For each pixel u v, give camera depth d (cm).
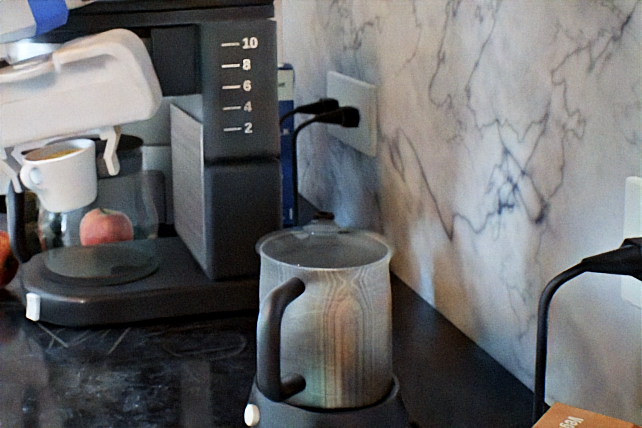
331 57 122.5
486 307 82.8
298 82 139.0
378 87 106.0
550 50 69.8
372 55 107.3
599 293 65.5
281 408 65.5
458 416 72.2
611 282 64.0
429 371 80.2
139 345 88.4
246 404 75.7
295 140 110.7
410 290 99.5
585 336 67.6
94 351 87.5
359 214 115.3
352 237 71.3
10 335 92.2
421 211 96.0
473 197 84.0
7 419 75.0
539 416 57.6
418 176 96.2
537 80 71.9
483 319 83.6
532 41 72.3
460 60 84.9
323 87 126.8
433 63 90.7
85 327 93.4
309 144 135.3
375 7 105.4
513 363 78.6
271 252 70.3
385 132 104.7
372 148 107.8
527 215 74.7
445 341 86.2
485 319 83.2
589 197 66.0
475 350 83.9
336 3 119.0
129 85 75.1
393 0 99.9
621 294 61.5
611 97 62.7
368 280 63.6
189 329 91.7
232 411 74.6
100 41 74.5
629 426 46.8
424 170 94.6
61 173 77.6
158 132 119.6
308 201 137.4
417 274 98.1
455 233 88.2
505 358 79.9
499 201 79.2
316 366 64.1
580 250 67.5
